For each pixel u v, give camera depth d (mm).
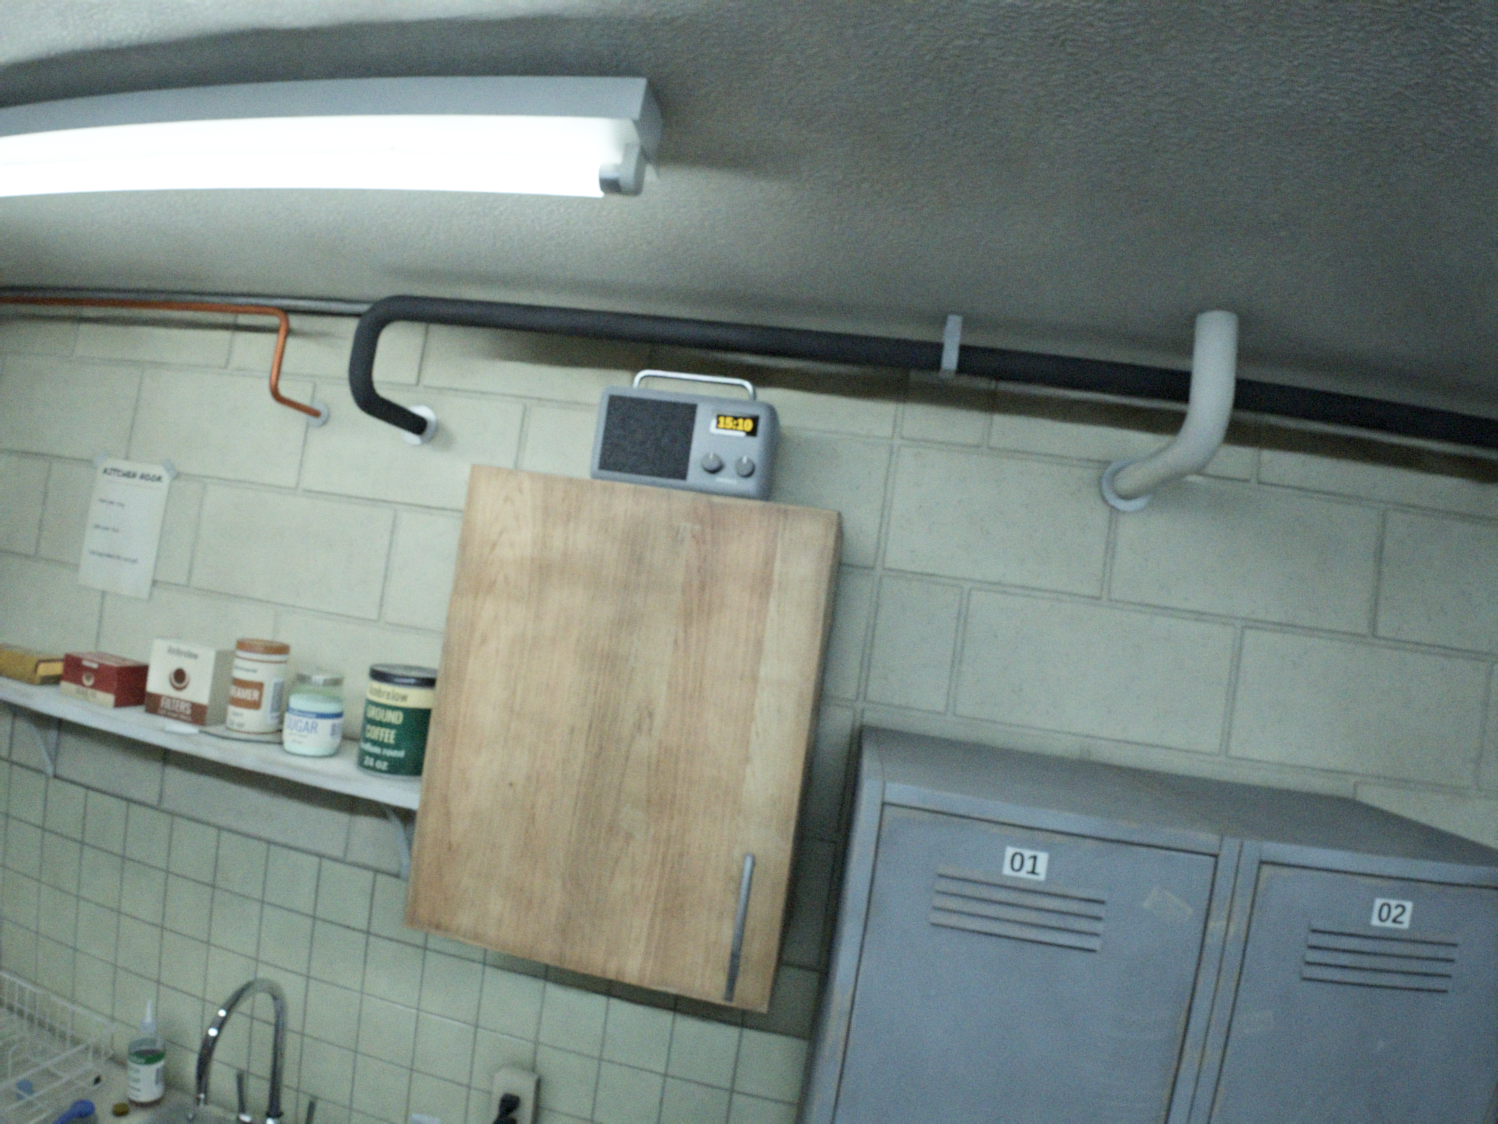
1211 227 744
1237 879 763
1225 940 761
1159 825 781
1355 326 881
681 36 603
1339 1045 733
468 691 1048
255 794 1417
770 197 838
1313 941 744
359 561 1414
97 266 1341
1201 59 527
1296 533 1185
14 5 594
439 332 1420
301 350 1461
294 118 694
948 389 1281
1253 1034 748
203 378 1492
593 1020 1297
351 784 1150
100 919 1454
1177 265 832
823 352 1109
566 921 1008
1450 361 909
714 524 1014
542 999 1313
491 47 644
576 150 702
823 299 1092
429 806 1046
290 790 1406
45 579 1524
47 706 1245
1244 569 1194
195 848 1429
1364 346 927
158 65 700
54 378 1554
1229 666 1189
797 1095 1241
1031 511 1249
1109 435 1238
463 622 1055
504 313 1178
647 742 1008
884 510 1287
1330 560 1175
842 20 560
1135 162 667
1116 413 1239
